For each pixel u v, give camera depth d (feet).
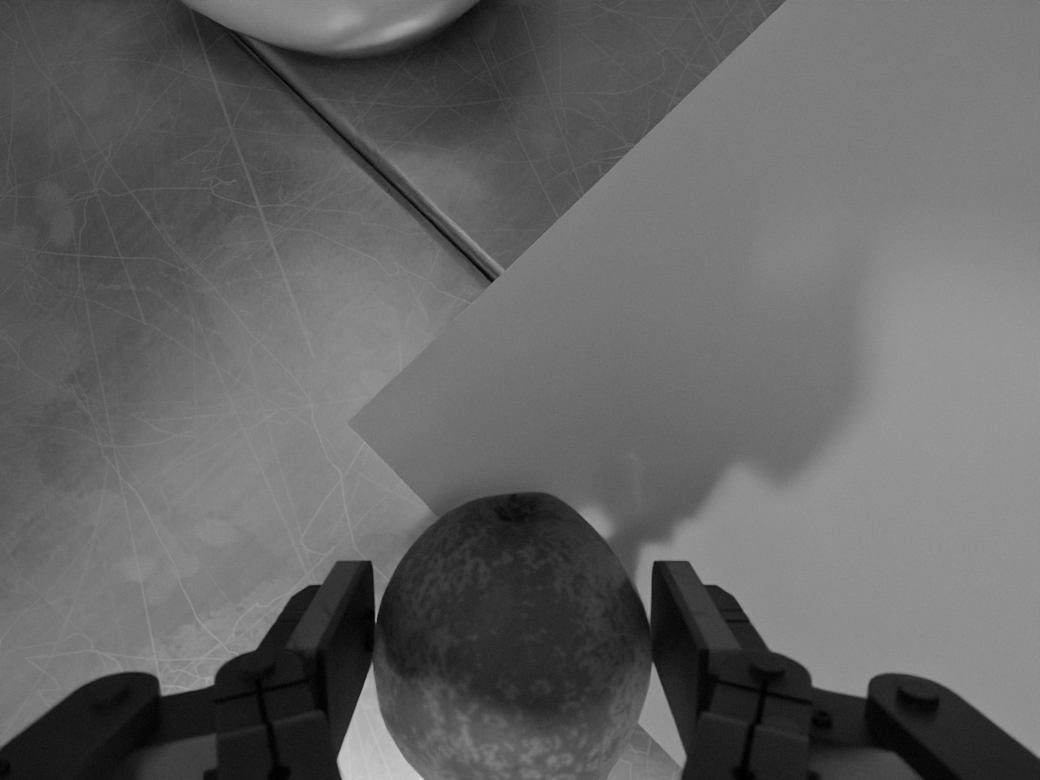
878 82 0.652
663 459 0.599
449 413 0.606
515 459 0.599
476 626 0.399
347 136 0.655
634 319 0.618
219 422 0.608
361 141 0.650
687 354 0.613
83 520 0.596
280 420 0.608
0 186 0.644
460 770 0.404
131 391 0.613
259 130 0.651
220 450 0.605
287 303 0.625
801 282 0.622
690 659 0.376
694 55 0.660
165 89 0.658
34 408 0.611
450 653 0.400
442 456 0.600
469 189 0.640
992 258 0.625
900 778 0.302
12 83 0.660
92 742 0.285
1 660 0.579
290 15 0.518
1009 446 0.598
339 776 0.243
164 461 0.603
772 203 0.634
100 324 0.623
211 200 0.641
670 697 0.424
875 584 0.581
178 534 0.594
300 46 0.565
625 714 0.422
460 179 0.642
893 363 0.610
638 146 0.644
